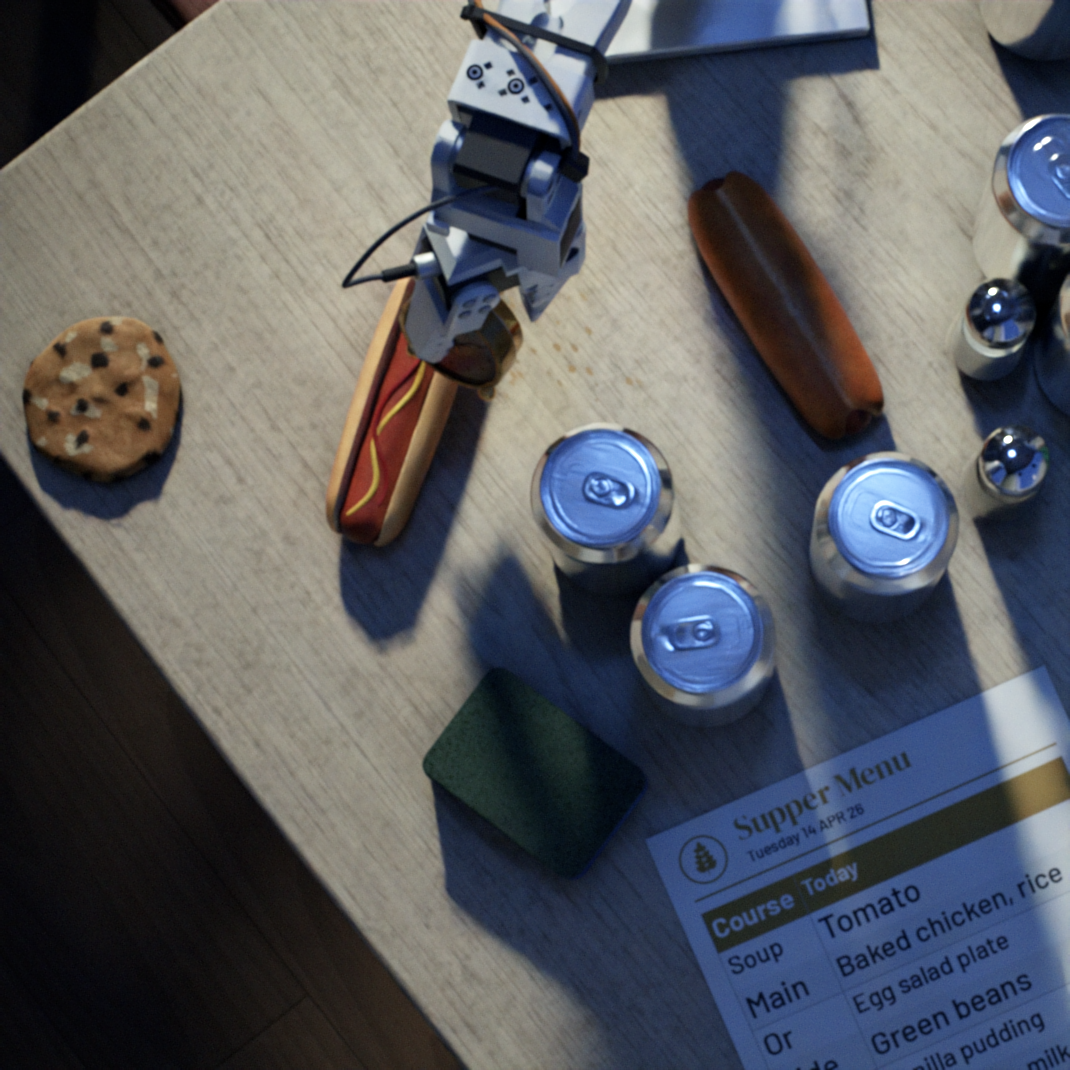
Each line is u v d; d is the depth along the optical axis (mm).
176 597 1278
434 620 1277
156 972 1986
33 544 2028
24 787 2004
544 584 1280
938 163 1308
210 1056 1978
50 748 2008
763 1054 1250
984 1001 1253
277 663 1274
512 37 1042
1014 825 1264
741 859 1262
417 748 1269
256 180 1305
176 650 1275
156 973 1986
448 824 1264
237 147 1308
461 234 1110
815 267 1277
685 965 1256
